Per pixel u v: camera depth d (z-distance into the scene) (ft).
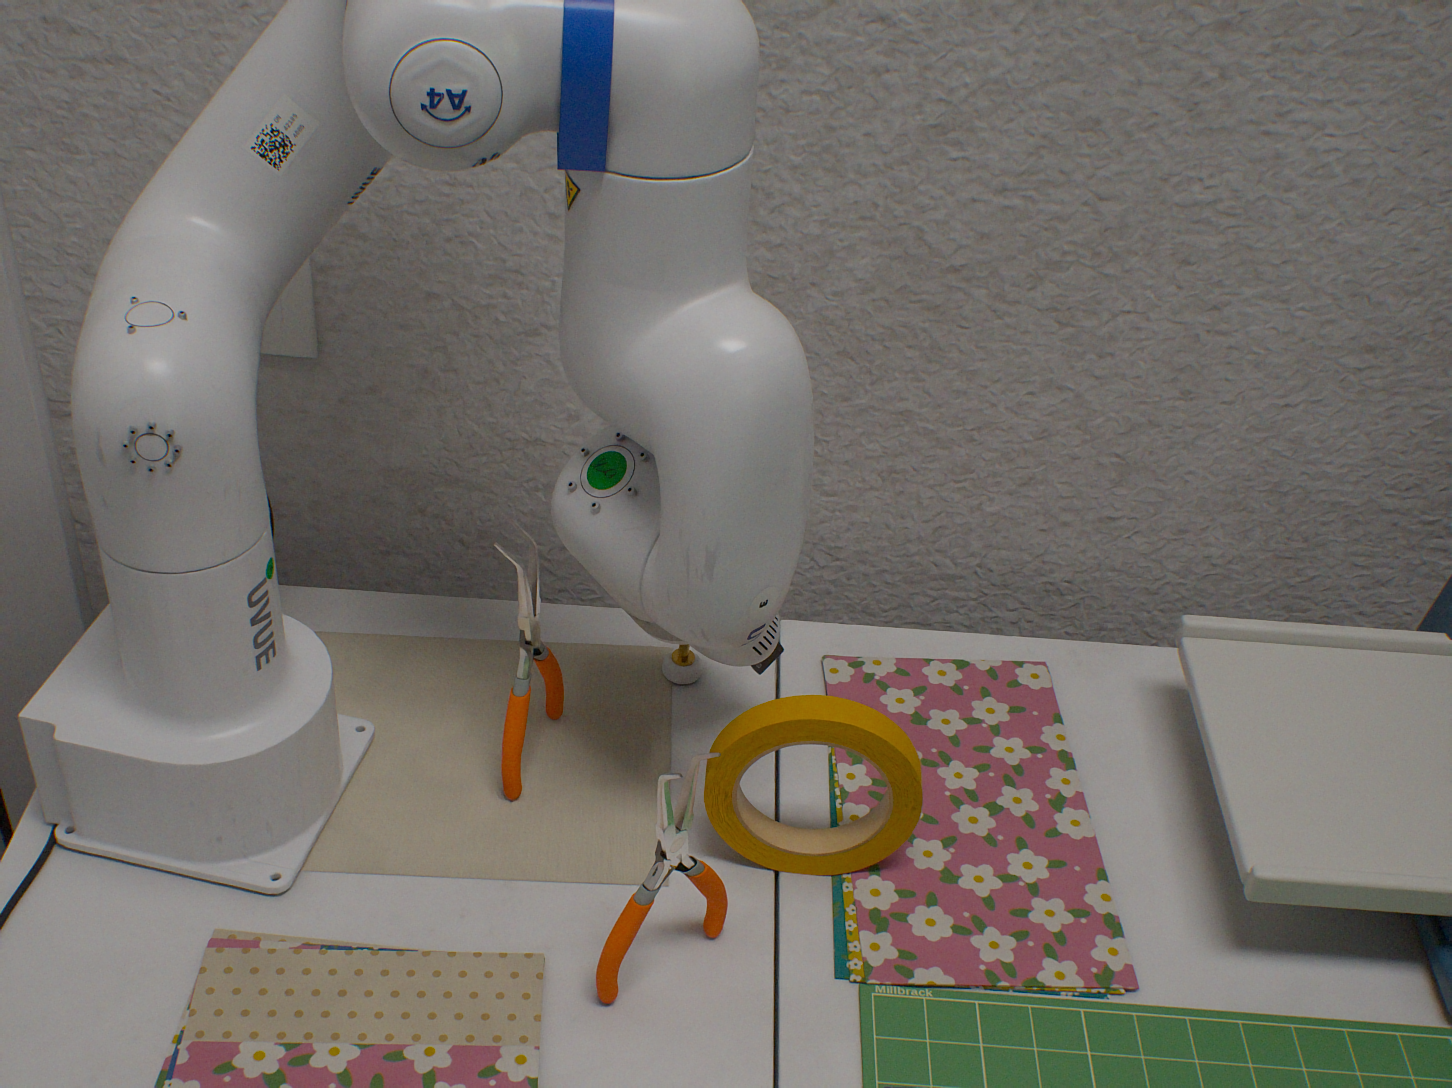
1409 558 3.444
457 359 3.276
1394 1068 2.632
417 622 3.368
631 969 2.724
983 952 2.763
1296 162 2.930
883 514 3.449
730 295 2.352
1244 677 3.033
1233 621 3.113
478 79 2.095
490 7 2.078
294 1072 2.529
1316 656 3.088
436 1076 2.534
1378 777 2.849
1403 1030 2.689
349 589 3.655
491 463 3.425
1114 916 2.836
